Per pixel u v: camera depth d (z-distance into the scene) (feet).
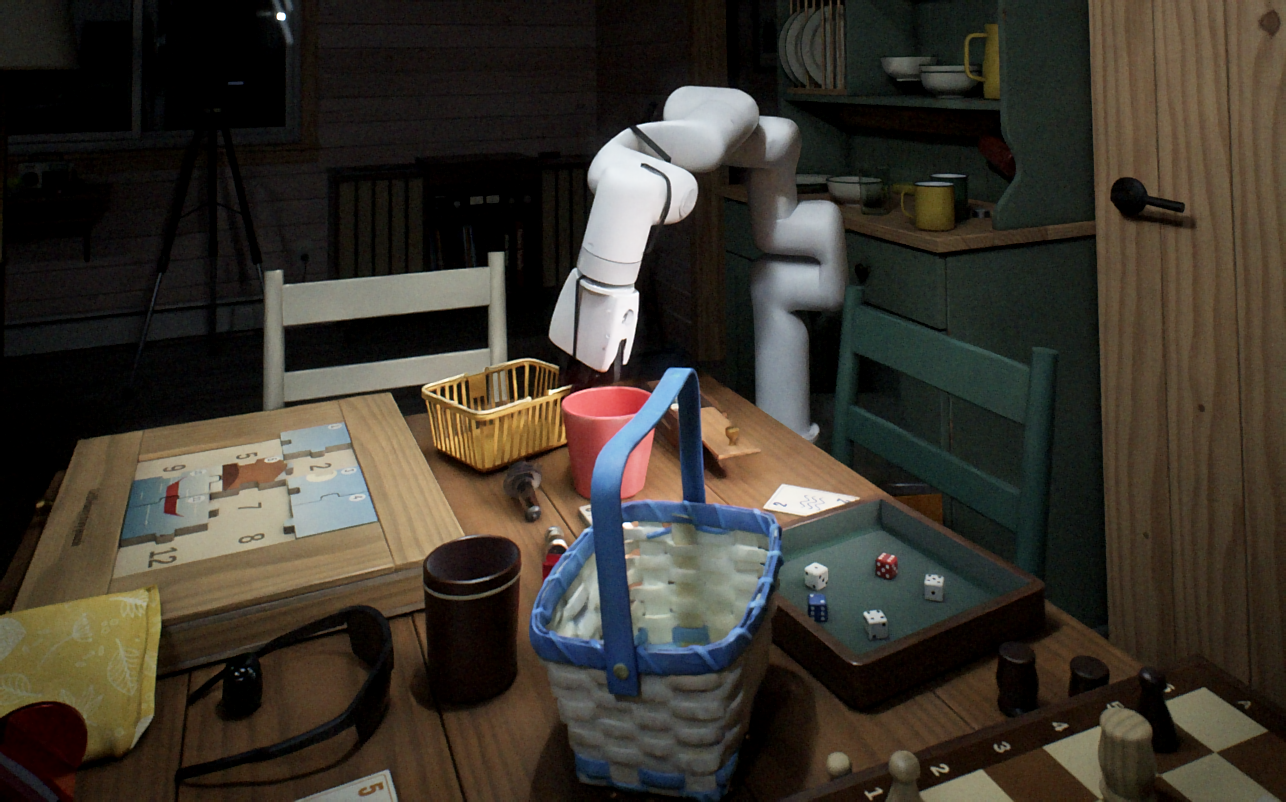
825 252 5.221
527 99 16.456
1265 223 4.937
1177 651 5.249
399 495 3.163
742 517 2.474
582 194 15.277
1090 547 6.695
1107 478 5.585
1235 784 1.782
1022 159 6.606
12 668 2.246
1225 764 1.833
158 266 12.105
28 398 11.799
